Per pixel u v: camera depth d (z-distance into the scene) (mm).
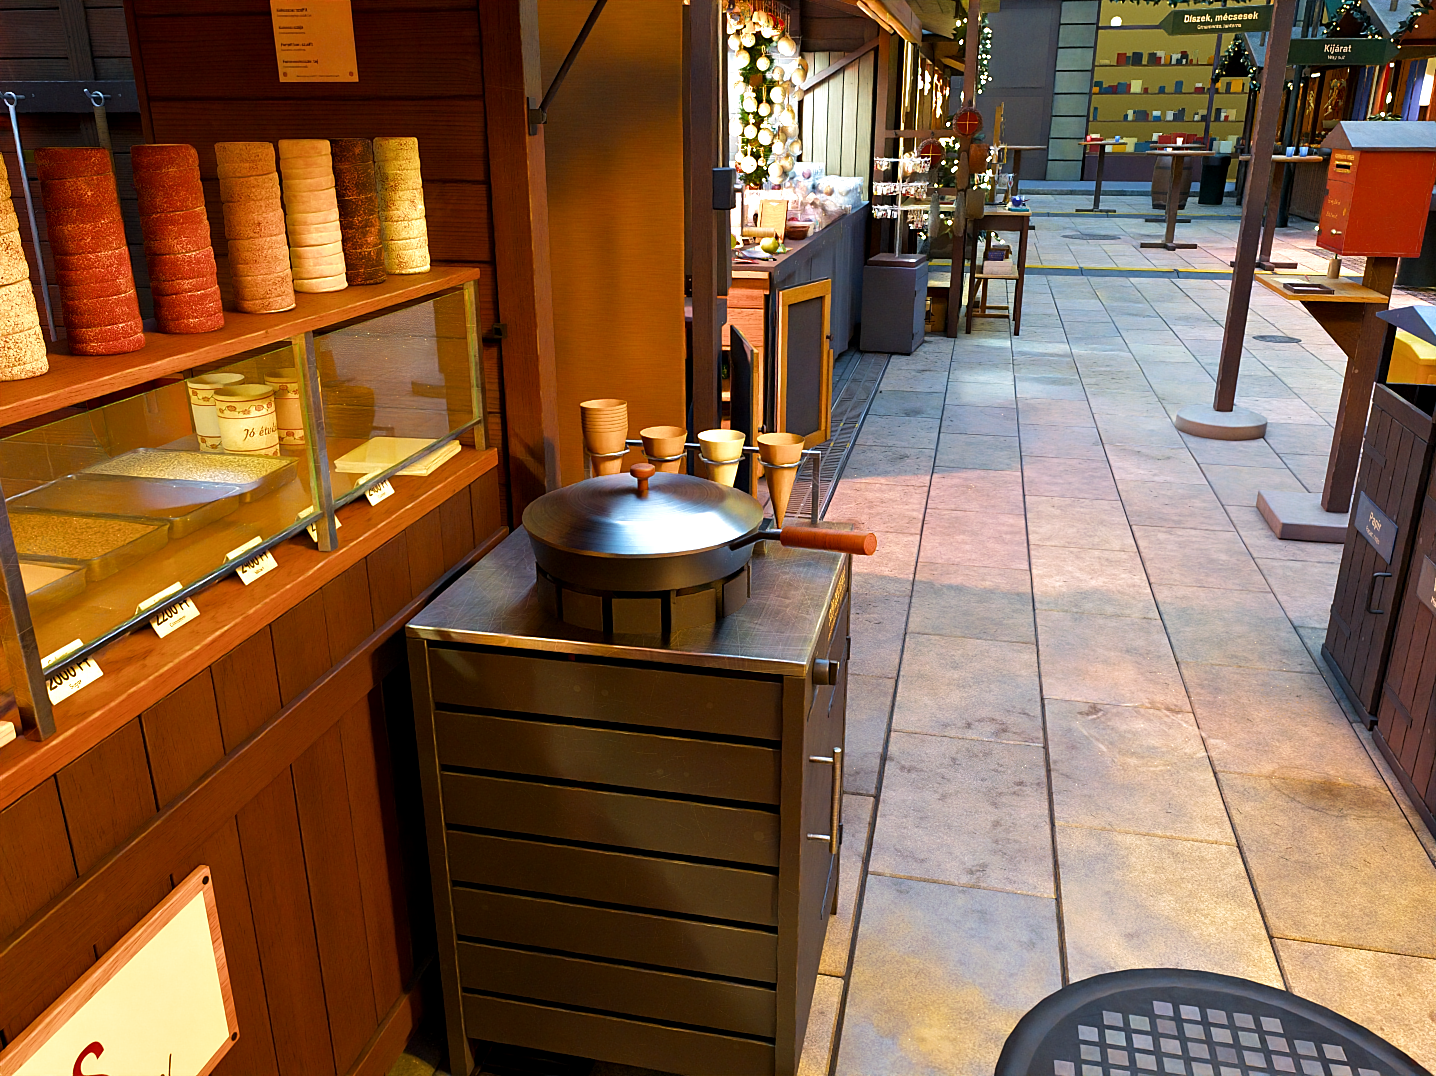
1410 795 2609
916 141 14105
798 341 4830
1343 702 3050
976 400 6310
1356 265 12158
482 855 1697
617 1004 1738
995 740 2866
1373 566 2951
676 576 1532
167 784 1257
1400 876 2349
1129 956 2124
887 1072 1866
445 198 1979
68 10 3370
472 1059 1862
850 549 1416
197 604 1397
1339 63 5151
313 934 1579
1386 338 2990
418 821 1869
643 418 3387
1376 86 13498
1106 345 7846
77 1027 1130
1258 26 5146
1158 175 19416
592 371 3357
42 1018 1093
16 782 1049
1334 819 2540
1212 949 2142
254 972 1446
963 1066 1877
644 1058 1763
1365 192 3816
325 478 1536
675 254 3205
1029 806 2588
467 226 1987
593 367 3353
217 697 1333
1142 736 2882
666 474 1746
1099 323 8688
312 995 1588
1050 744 2844
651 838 1622
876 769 2734
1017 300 8109
